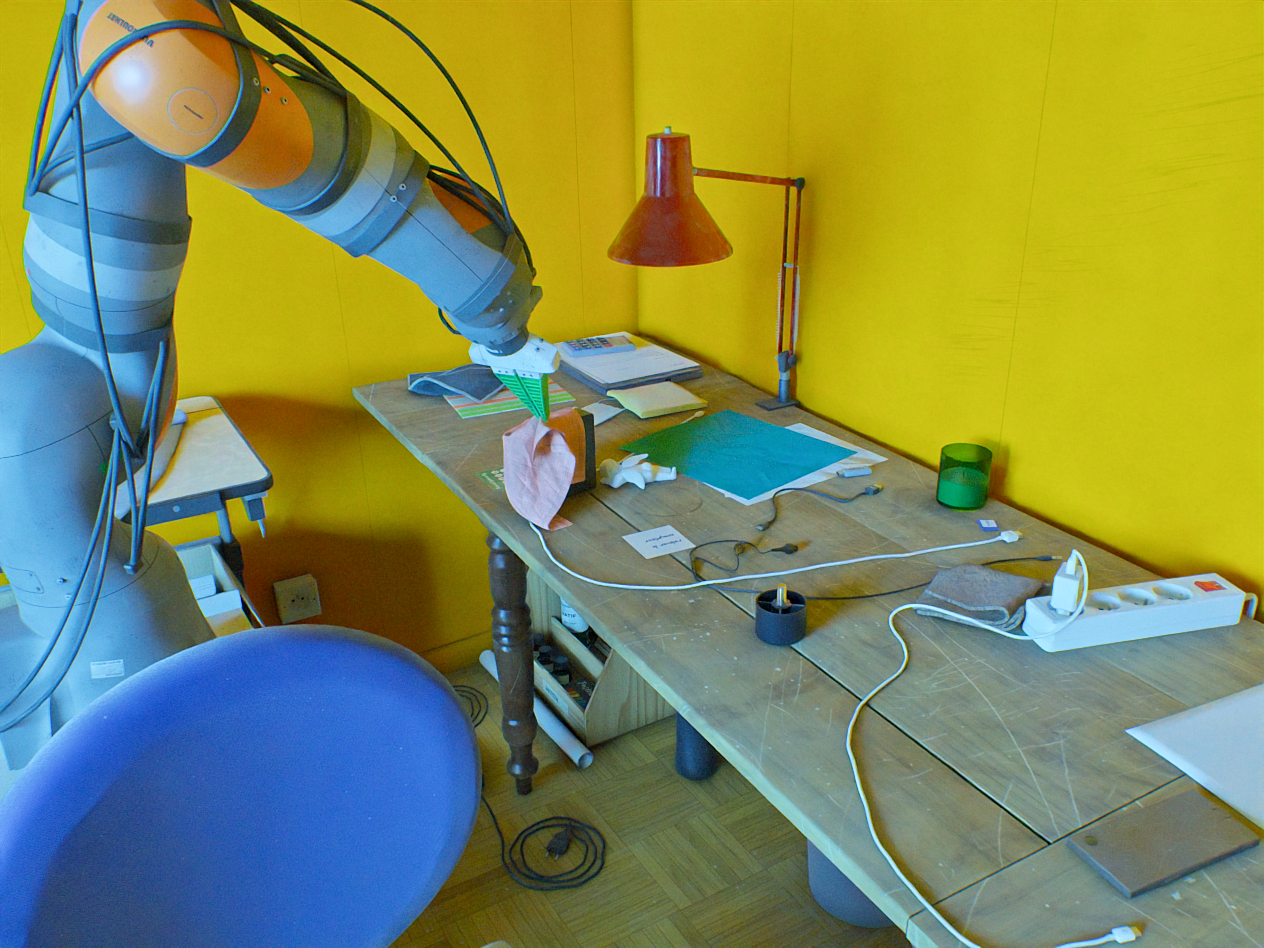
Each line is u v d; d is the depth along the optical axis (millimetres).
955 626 1264
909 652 1215
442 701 1096
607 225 2320
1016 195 1474
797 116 1823
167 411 1167
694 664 1202
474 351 1402
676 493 1627
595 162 2254
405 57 1984
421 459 1806
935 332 1662
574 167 2234
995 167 1494
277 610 2233
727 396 2030
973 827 956
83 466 1074
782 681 1168
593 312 2377
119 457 1086
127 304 1007
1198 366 1302
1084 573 1184
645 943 1764
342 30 1912
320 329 2076
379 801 1084
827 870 1773
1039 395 1517
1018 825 957
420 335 2186
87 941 892
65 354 1089
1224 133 1212
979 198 1530
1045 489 1546
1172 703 1118
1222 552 1331
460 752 1122
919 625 1268
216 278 1947
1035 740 1066
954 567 1397
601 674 2184
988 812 973
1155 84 1269
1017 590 1281
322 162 997
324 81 985
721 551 1450
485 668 2501
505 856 1952
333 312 2078
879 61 1635
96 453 1082
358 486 2231
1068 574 1199
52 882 857
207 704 940
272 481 1621
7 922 835
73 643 1149
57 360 1077
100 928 901
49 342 1103
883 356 1775
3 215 1746
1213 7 1192
